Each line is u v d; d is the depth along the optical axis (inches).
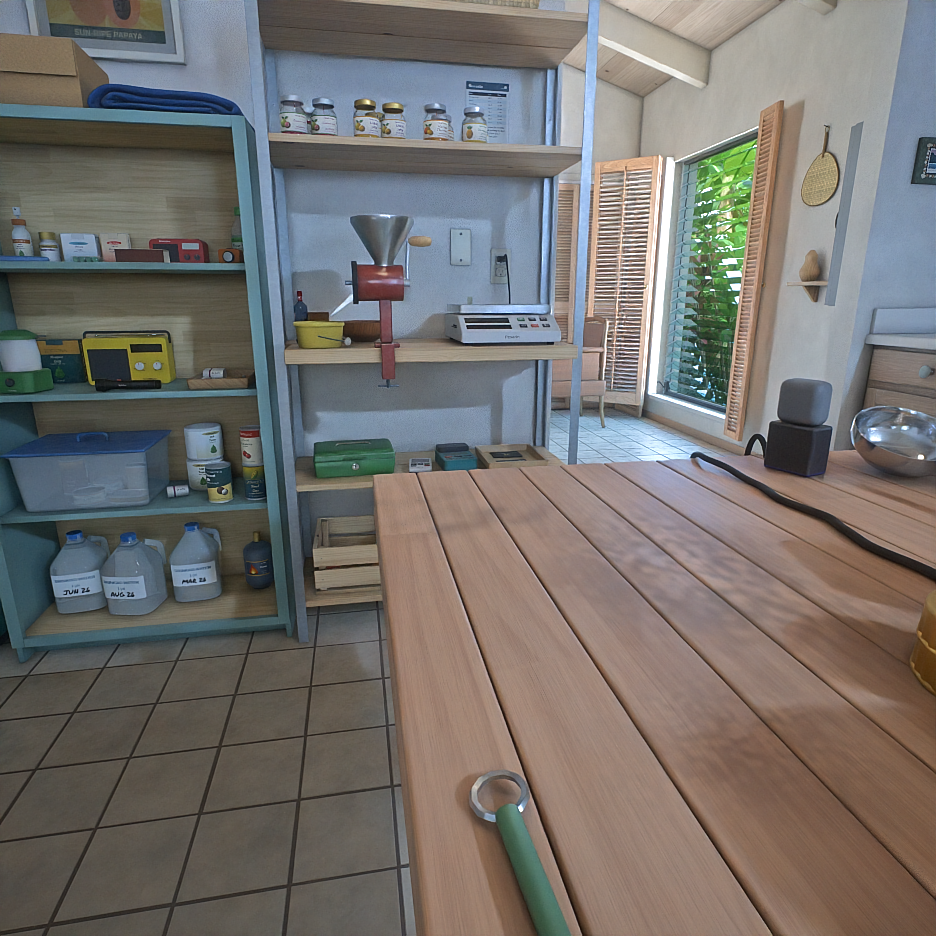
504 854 6.93
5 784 53.53
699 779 8.01
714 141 169.81
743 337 152.62
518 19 62.47
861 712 9.40
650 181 190.93
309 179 75.19
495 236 81.09
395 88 74.29
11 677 68.69
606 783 7.95
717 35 161.13
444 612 12.26
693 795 7.75
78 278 73.08
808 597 12.92
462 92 75.77
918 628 10.33
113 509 70.13
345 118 74.15
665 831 7.23
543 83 77.20
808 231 136.75
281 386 66.91
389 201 77.54
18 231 67.23
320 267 78.11
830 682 10.06
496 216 80.43
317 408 82.77
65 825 49.37
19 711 62.98
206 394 67.96
